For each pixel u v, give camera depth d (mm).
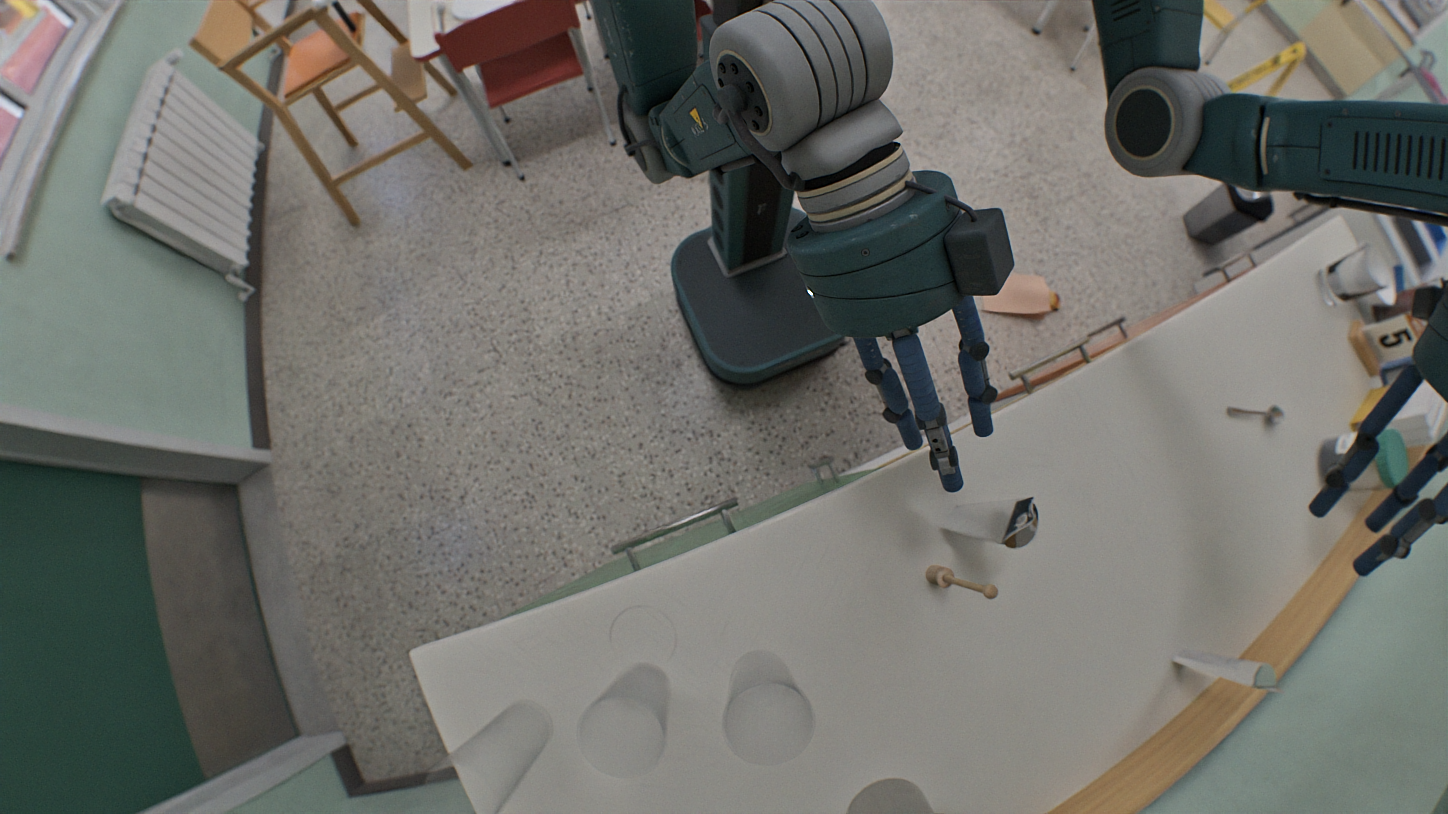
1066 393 458
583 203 1541
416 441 1362
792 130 193
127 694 653
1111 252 1497
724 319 1161
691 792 376
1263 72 1371
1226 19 1481
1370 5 1224
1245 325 477
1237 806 243
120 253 870
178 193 1036
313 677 1183
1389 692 202
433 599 1253
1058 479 438
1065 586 413
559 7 1020
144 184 893
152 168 925
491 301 1463
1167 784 305
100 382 759
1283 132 185
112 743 549
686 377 1398
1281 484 427
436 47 1004
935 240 206
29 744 346
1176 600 403
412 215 1553
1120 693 383
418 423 1374
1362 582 339
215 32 774
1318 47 1787
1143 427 448
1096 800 334
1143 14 247
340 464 1345
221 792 683
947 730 385
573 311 1449
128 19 822
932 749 381
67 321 675
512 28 1025
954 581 372
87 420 700
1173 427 448
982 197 1541
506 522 1306
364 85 1748
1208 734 317
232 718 926
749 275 1187
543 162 1588
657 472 1337
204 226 1147
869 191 207
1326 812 169
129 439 815
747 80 183
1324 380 458
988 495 436
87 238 750
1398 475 315
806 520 434
